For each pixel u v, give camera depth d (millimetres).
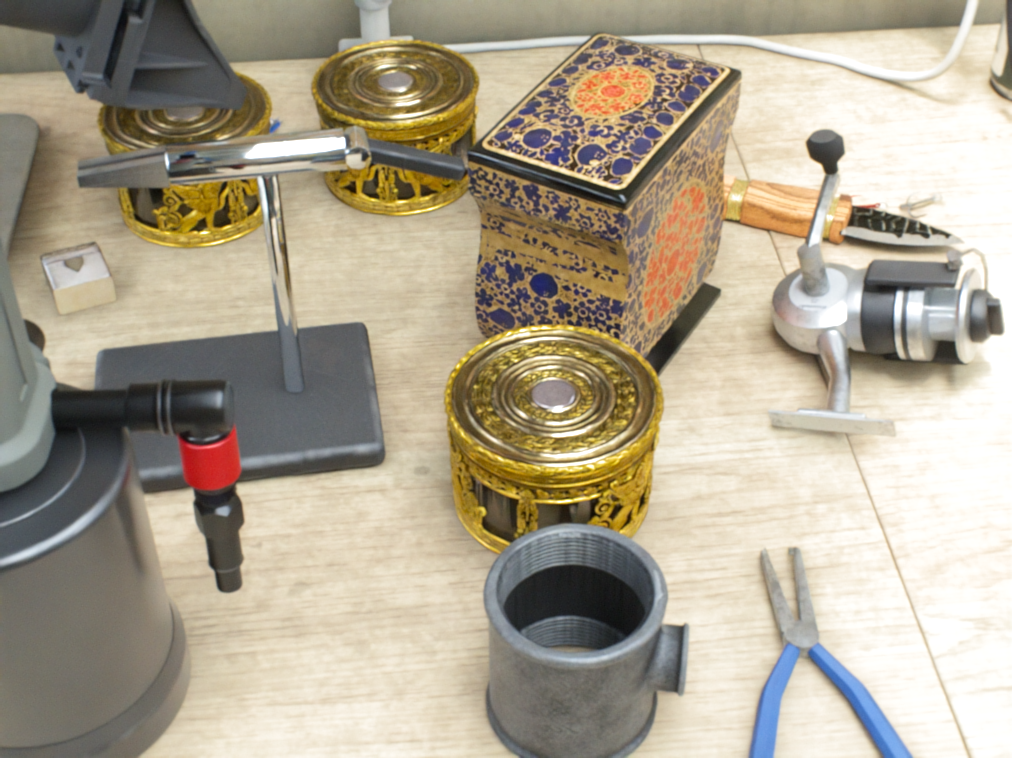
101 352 769
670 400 761
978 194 898
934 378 773
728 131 756
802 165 922
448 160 674
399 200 877
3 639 532
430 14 1016
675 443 737
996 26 1053
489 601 570
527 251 719
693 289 792
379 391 767
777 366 780
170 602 629
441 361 784
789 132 950
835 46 1032
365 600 663
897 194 898
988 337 738
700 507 705
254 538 691
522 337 701
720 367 780
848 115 965
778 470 723
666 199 706
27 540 516
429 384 770
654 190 686
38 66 1014
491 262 733
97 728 580
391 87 869
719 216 790
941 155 929
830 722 613
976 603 660
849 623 652
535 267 721
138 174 645
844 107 972
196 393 544
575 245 701
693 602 661
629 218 669
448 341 796
